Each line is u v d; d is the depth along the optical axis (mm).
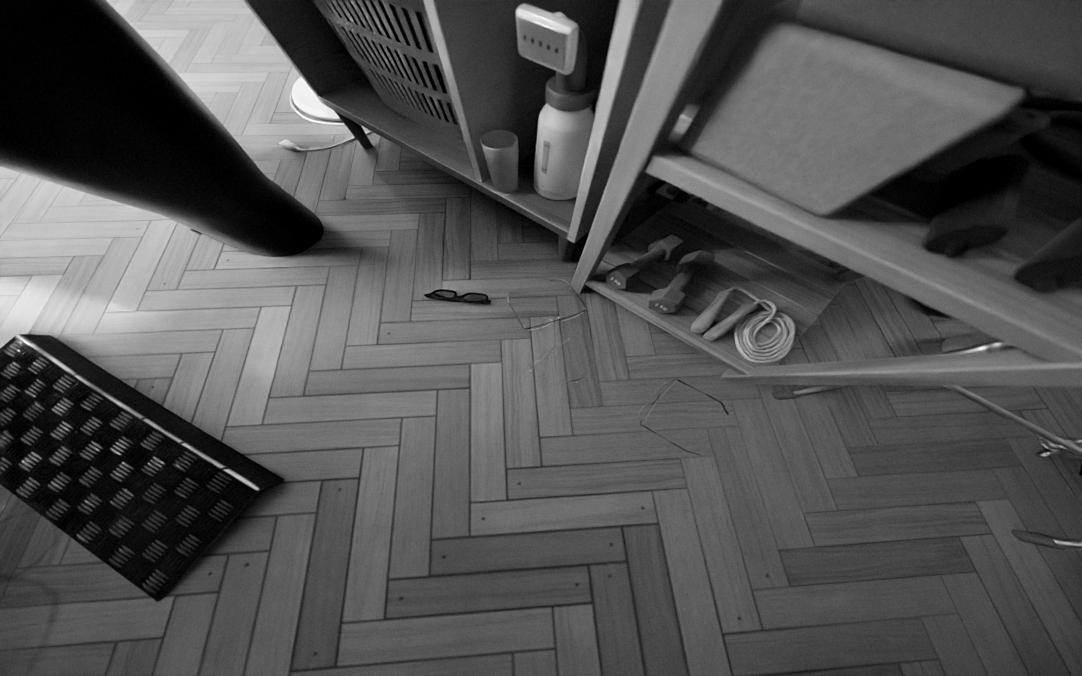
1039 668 332
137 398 407
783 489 394
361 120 485
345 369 441
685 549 366
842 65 121
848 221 177
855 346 473
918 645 337
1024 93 109
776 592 352
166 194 322
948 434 425
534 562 358
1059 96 105
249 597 340
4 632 324
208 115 316
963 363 197
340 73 497
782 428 423
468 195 573
